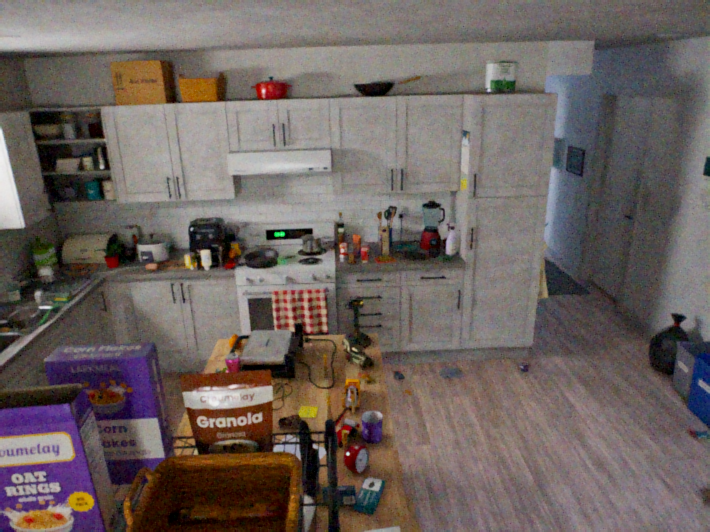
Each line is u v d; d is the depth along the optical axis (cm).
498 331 411.0
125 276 381.0
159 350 408.3
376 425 192.3
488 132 357.4
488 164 365.0
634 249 478.0
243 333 400.1
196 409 96.8
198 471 95.2
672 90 413.6
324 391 229.5
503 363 419.9
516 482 295.0
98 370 92.6
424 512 276.5
